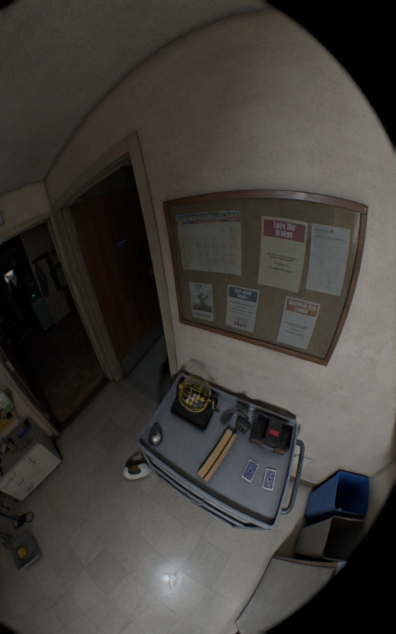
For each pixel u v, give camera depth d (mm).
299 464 398
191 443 729
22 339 4352
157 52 263
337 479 317
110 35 167
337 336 323
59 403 2242
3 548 568
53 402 2276
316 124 137
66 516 1022
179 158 505
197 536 756
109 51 234
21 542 681
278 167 300
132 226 1986
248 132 303
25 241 3258
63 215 1352
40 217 1292
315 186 239
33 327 4546
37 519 955
